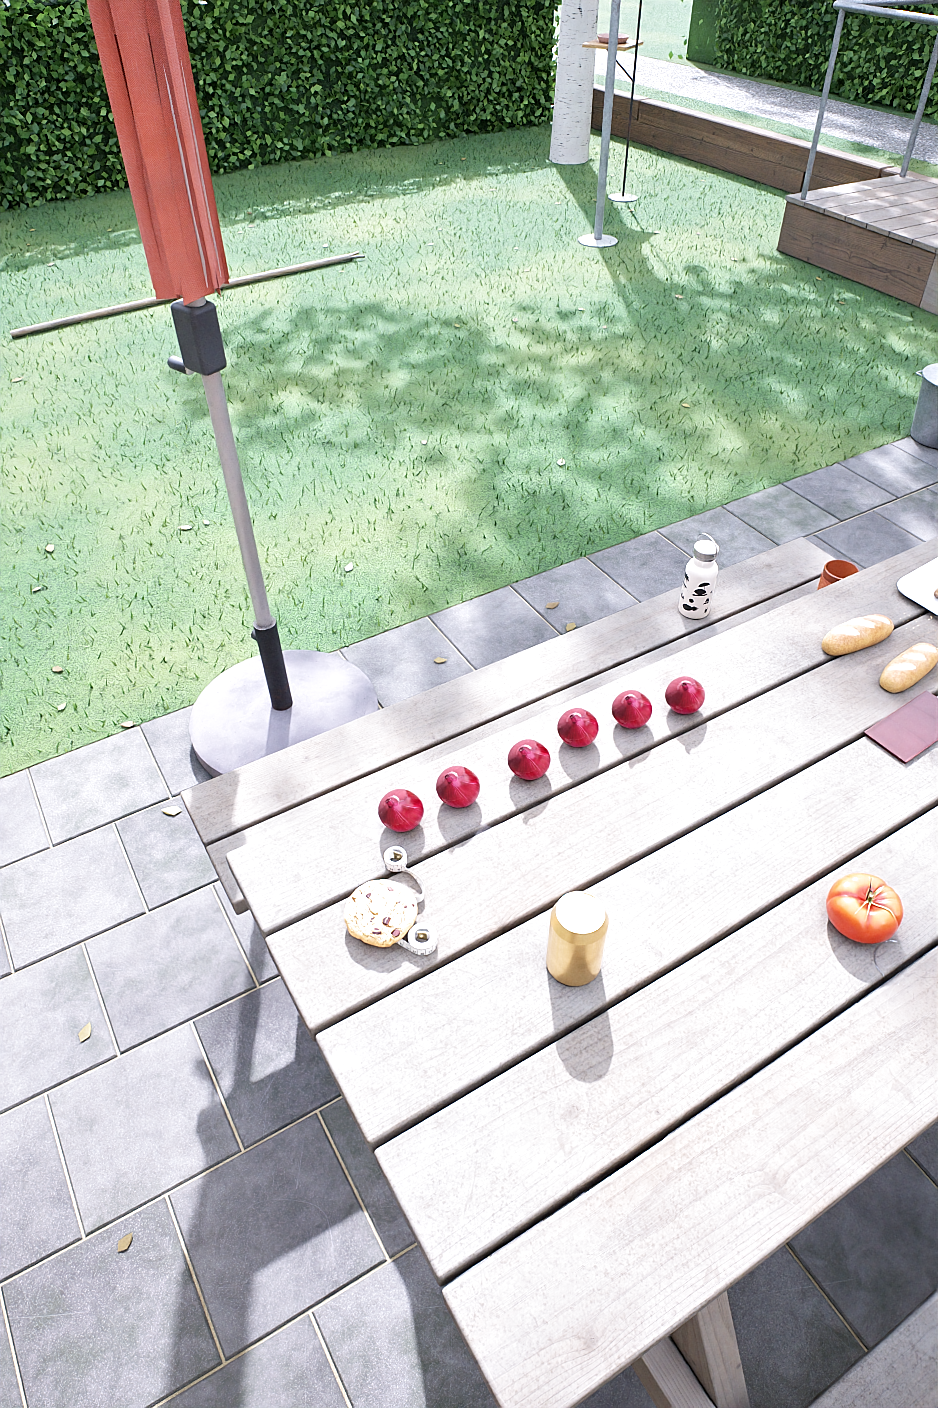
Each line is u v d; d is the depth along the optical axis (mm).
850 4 4195
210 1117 1669
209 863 2087
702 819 1232
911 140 5089
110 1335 1414
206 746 2256
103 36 1292
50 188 5995
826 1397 997
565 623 2701
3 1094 1698
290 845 1204
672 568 2899
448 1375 1377
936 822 1220
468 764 1306
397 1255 1505
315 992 1051
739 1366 1025
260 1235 1523
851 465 3362
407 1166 910
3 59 5421
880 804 1244
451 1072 981
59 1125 1657
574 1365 785
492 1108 952
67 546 3023
